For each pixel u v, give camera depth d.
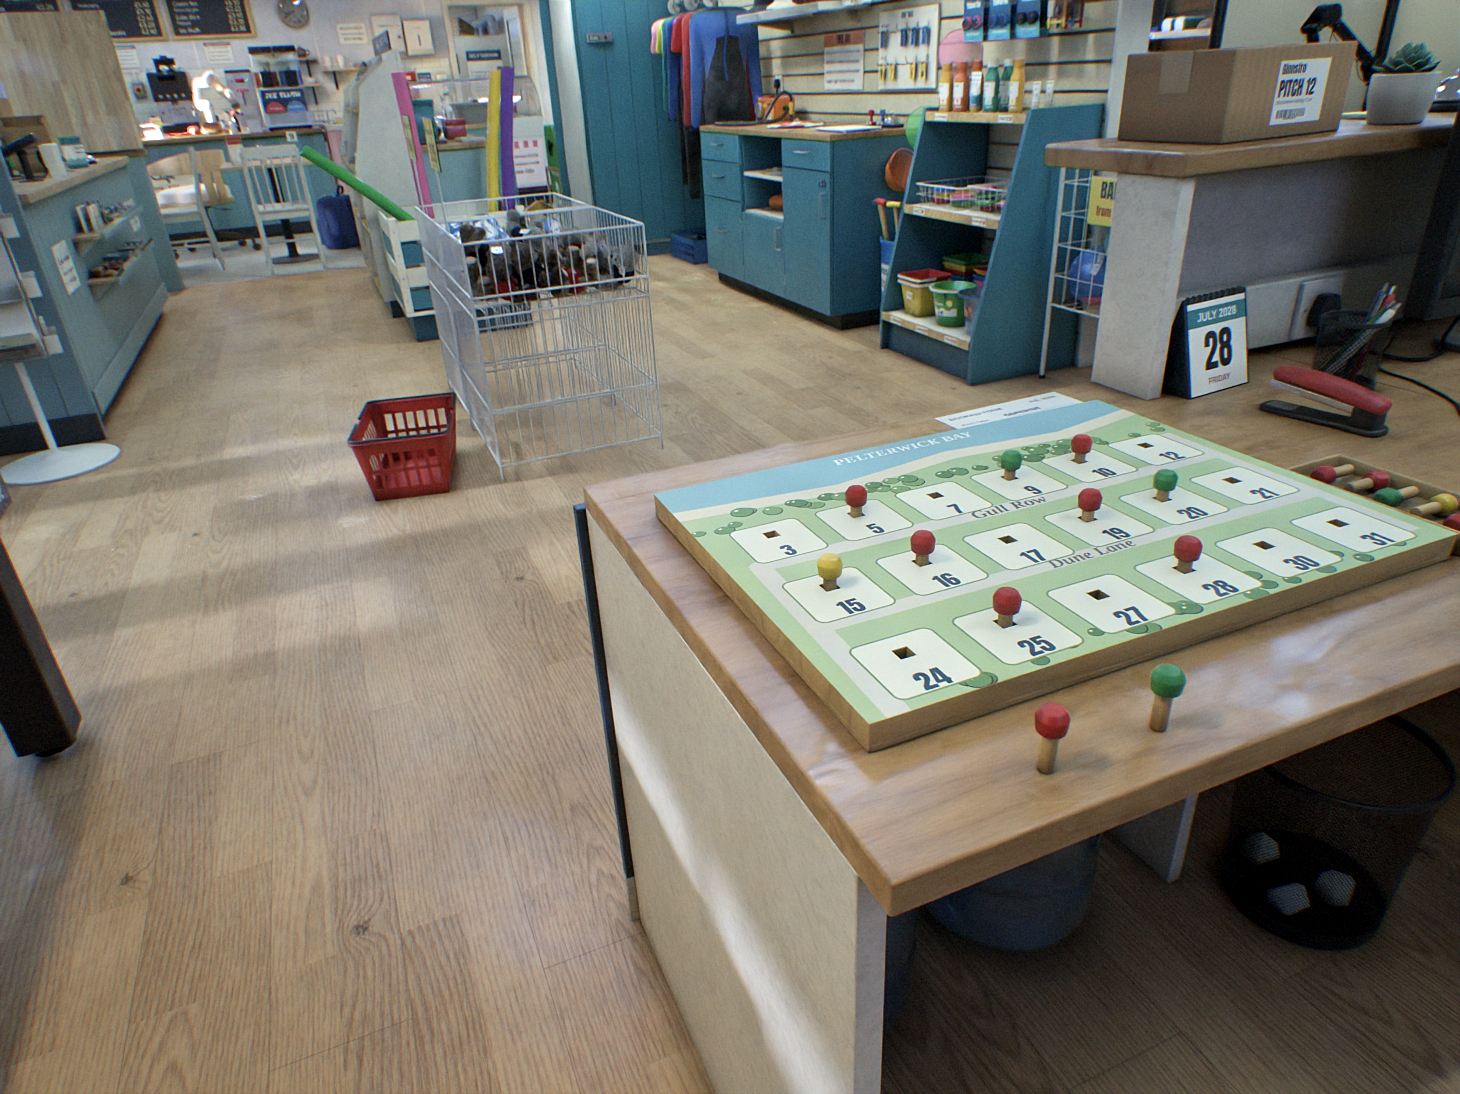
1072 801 0.615
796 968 0.773
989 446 1.111
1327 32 4.739
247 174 6.760
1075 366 3.948
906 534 0.916
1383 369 1.374
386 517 2.925
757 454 1.202
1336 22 3.979
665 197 6.728
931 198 4.132
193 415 3.989
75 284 3.833
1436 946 1.358
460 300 3.138
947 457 1.087
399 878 1.580
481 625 2.308
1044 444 1.108
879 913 0.634
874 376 3.976
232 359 4.820
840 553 0.888
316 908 1.531
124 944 1.486
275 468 3.365
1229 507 0.932
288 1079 1.267
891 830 0.601
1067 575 0.828
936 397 3.686
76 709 1.968
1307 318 1.459
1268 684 0.716
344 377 4.400
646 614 0.982
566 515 2.867
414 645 2.241
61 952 1.478
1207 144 1.227
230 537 2.852
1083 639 0.737
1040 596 0.799
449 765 1.837
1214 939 1.388
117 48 9.786
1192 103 1.229
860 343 4.459
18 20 5.816
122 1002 1.390
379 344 4.942
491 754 1.861
